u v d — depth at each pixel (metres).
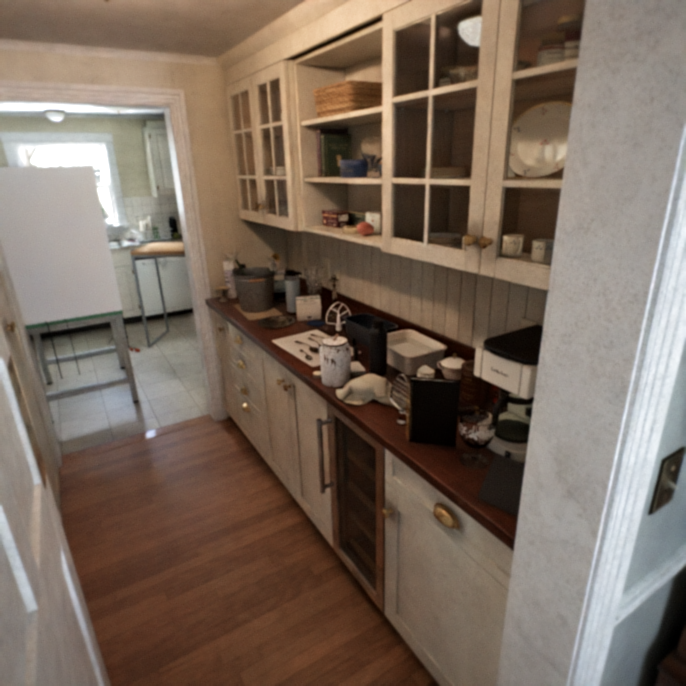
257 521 2.421
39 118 4.999
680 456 0.837
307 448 2.138
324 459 1.974
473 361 1.683
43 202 2.984
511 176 1.346
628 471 0.722
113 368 4.333
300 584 2.051
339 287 2.752
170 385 3.962
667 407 0.710
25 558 0.725
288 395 2.183
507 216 1.623
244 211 2.931
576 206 0.678
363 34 1.674
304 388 2.001
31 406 2.346
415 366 1.872
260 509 2.505
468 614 1.331
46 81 2.349
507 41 1.140
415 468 1.349
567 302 0.722
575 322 0.717
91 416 3.498
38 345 3.913
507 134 1.197
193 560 2.191
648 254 0.608
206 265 3.013
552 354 0.764
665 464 0.810
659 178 0.579
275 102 2.922
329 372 1.786
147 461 2.942
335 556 2.192
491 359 1.300
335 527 2.022
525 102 1.475
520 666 0.992
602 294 0.672
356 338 2.255
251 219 2.856
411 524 1.495
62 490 2.696
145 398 3.750
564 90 1.289
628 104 0.592
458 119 1.719
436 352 1.899
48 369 3.995
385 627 1.851
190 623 1.889
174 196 5.907
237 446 3.073
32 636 0.686
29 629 0.697
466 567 1.280
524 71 1.119
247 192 2.994
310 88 2.190
